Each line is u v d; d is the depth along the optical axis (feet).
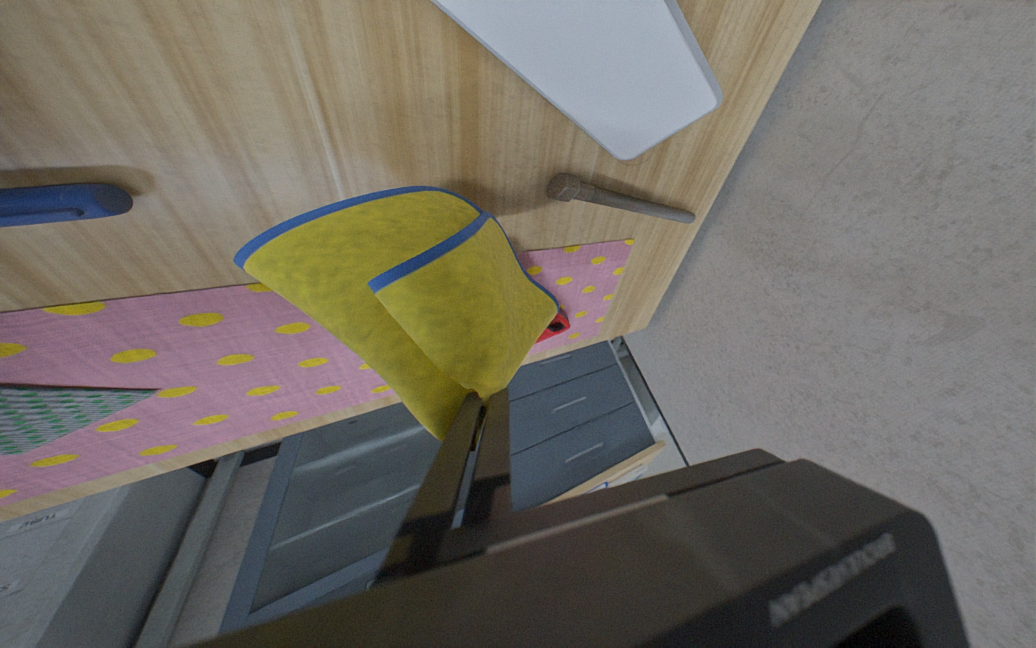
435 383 0.323
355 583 3.059
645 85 0.550
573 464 4.296
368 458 4.231
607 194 0.790
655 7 0.474
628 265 1.122
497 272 0.404
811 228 0.871
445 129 0.568
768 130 0.971
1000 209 0.569
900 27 0.679
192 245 0.510
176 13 0.362
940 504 0.663
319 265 0.359
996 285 0.578
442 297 0.326
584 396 5.110
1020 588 0.572
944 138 0.628
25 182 0.391
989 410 0.594
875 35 0.719
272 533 3.187
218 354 0.644
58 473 0.655
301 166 0.507
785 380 0.965
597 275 1.069
